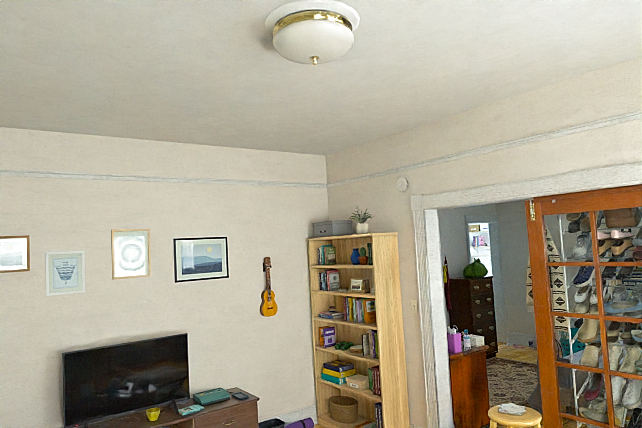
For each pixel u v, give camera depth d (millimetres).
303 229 4854
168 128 3662
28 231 3411
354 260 4389
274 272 4604
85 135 3695
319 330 4724
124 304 3757
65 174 3576
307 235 4877
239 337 4323
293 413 4568
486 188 3475
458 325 6842
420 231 3992
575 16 2144
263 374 4436
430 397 3913
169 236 4020
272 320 4544
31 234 3421
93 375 3363
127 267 3786
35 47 2153
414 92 3112
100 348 3405
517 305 7674
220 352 4201
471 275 6878
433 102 3363
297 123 3727
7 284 3309
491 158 3460
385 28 2159
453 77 2865
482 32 2258
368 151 4546
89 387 3341
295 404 4615
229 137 4061
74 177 3611
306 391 4703
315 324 4760
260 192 4589
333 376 4540
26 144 3452
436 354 3909
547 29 2265
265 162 4653
